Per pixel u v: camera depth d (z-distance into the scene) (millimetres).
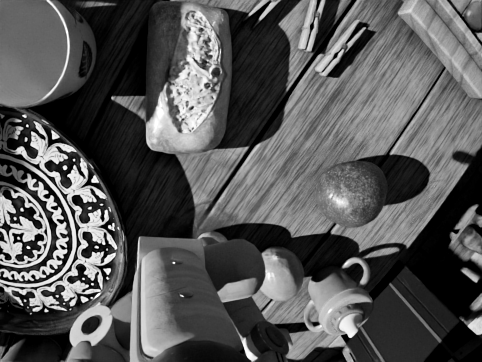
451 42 268
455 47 271
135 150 291
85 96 261
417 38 294
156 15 217
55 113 261
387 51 295
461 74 288
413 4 247
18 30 211
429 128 342
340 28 278
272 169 326
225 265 78
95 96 263
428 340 448
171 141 257
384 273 427
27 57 228
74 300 334
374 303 583
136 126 282
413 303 518
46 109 258
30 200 277
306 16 266
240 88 286
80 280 324
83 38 195
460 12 281
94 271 323
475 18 275
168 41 222
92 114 269
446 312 457
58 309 335
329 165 337
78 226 298
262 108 298
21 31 214
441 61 294
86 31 204
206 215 332
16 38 214
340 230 376
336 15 272
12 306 322
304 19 269
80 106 264
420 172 366
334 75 297
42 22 219
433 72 313
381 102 317
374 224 384
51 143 260
